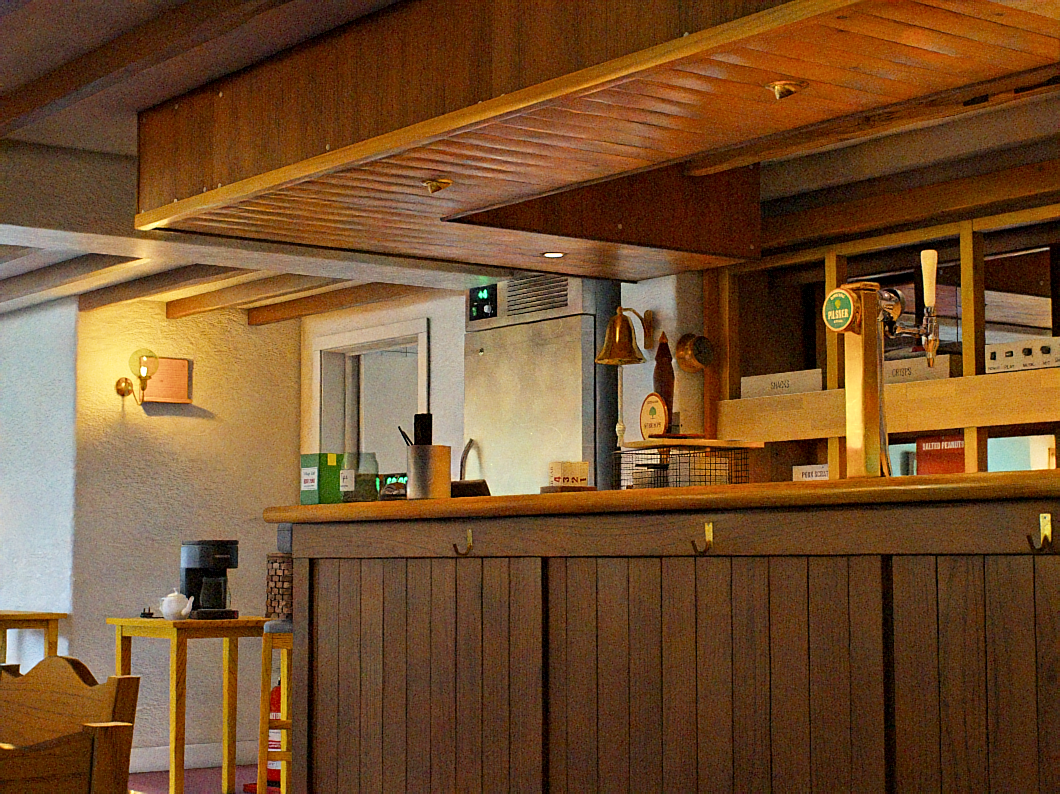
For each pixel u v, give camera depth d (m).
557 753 4.162
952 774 3.296
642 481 4.112
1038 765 3.157
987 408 5.369
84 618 8.851
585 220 5.496
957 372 5.548
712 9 3.462
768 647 3.667
